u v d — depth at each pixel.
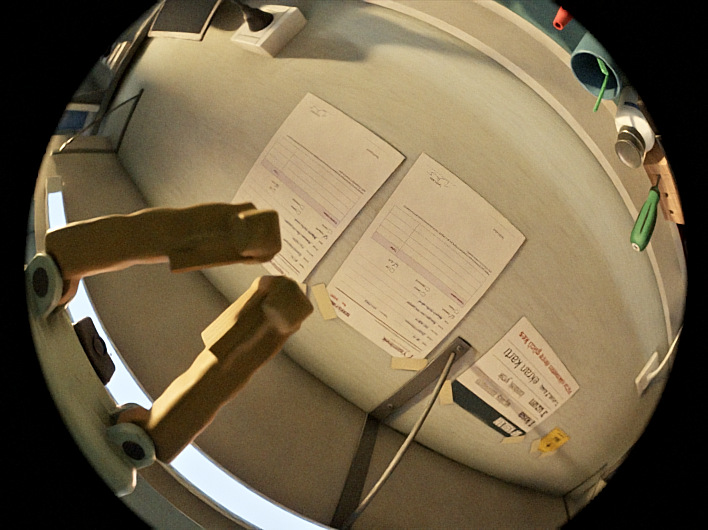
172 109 0.295
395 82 0.224
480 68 0.195
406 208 0.253
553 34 0.108
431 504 0.213
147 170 0.334
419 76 0.216
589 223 0.202
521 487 0.300
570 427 0.255
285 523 0.112
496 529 0.177
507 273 0.243
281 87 0.251
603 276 0.207
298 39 0.229
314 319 0.308
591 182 0.189
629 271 0.190
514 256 0.237
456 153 0.229
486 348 0.266
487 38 0.162
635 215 0.161
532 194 0.218
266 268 0.306
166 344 0.207
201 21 0.184
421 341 0.281
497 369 0.266
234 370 0.074
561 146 0.192
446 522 0.186
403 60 0.214
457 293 0.260
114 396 0.104
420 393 0.299
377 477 0.228
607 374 0.222
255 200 0.290
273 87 0.253
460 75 0.204
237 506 0.105
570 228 0.212
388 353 0.295
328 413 0.285
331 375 0.322
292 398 0.272
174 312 0.247
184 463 0.110
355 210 0.266
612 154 0.152
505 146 0.214
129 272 0.227
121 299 0.193
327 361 0.318
